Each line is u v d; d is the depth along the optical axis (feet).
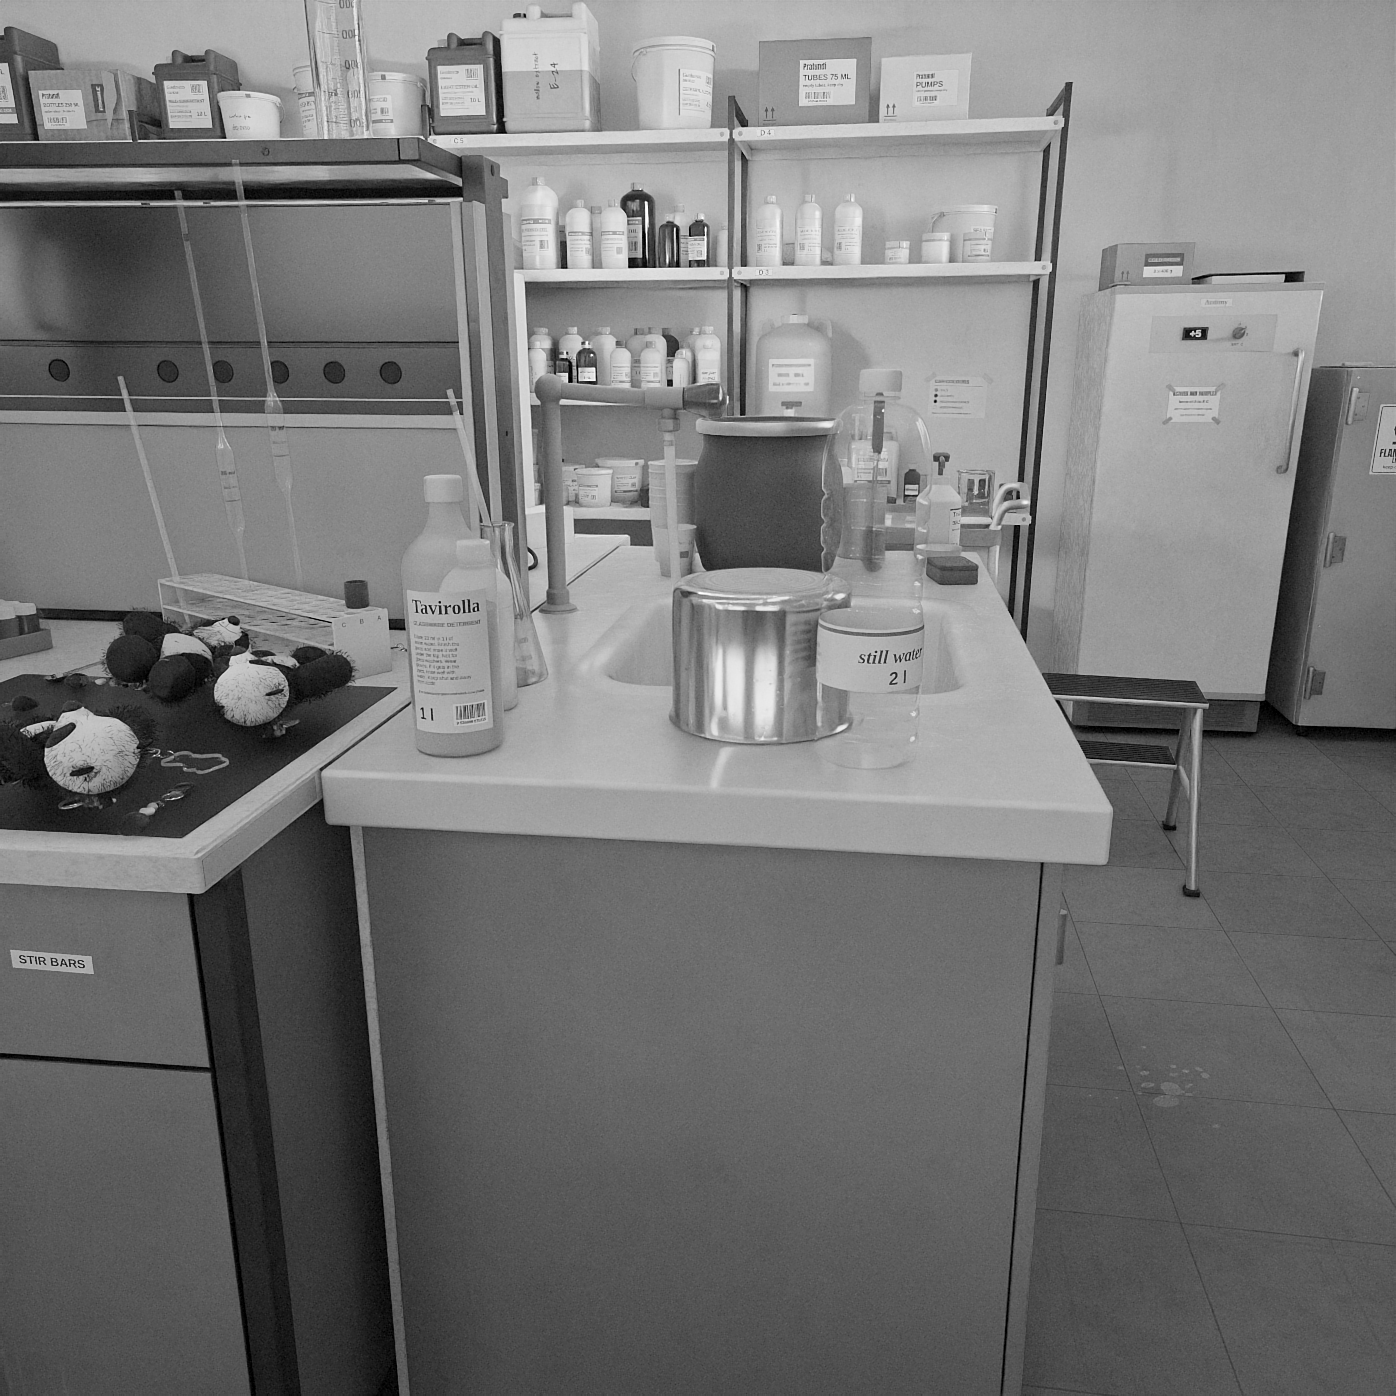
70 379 5.205
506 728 3.910
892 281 14.104
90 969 3.171
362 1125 4.197
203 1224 3.365
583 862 3.595
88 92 13.732
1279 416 12.095
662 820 3.412
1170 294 11.915
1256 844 10.367
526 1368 4.180
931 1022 3.584
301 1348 3.805
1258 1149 6.428
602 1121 3.849
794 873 3.508
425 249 4.838
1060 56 13.321
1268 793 11.559
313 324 4.988
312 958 3.756
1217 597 12.676
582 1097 3.834
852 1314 3.924
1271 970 8.267
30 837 3.021
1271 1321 5.310
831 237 14.165
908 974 3.550
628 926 3.636
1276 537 12.425
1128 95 13.337
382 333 4.958
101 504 5.362
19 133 14.064
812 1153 3.772
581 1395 4.179
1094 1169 6.263
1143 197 13.596
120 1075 3.258
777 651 3.661
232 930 3.093
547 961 3.710
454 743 3.601
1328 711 12.912
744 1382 4.064
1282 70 13.077
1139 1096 6.871
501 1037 3.812
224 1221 3.352
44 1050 3.269
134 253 5.010
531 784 3.439
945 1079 3.632
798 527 6.348
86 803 3.222
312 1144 3.813
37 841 2.995
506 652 4.042
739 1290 3.961
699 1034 3.708
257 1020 3.242
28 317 5.153
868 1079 3.669
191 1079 3.230
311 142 4.473
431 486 3.472
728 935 3.597
